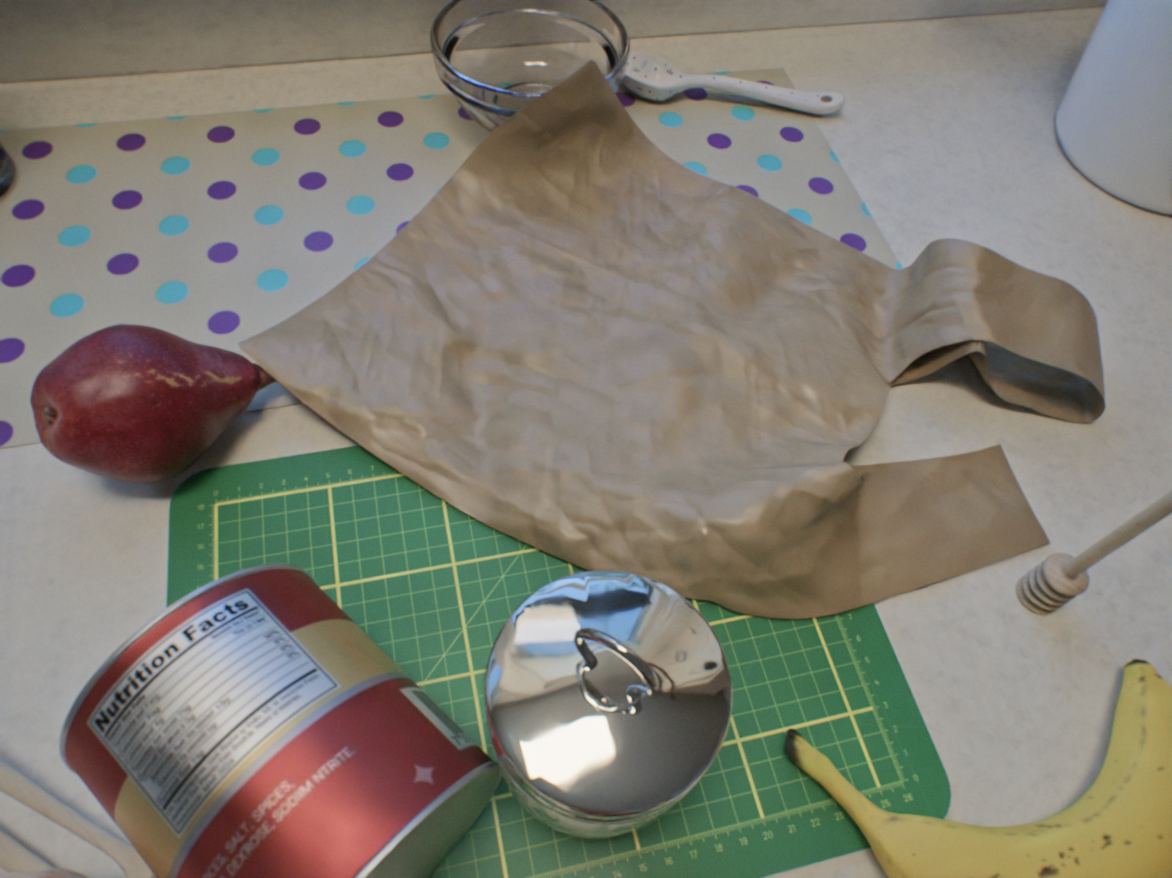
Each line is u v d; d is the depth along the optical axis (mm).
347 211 465
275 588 260
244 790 217
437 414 383
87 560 346
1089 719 342
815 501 336
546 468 368
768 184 505
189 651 234
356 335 397
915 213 503
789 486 336
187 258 438
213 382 350
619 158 492
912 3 606
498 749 234
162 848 222
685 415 385
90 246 437
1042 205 516
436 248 451
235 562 347
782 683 337
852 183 513
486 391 401
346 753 225
